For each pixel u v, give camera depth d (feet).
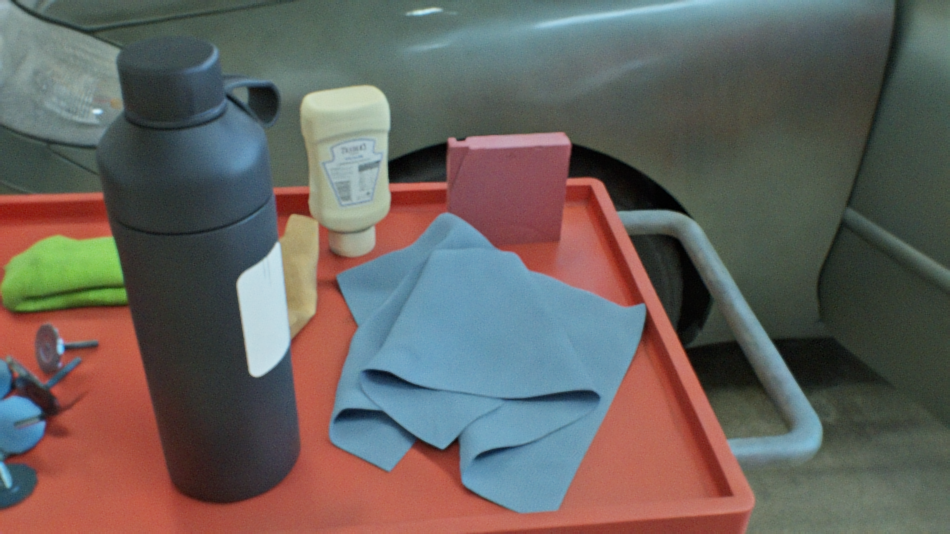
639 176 4.837
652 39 4.007
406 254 2.600
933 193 4.065
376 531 1.737
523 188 2.605
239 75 1.640
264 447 1.817
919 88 4.045
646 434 2.078
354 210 2.537
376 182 2.528
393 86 4.006
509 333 2.278
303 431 2.047
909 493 5.402
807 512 5.254
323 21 4.060
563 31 3.987
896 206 4.263
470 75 3.999
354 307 2.417
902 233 4.272
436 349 2.197
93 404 2.094
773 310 5.040
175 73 1.389
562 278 2.580
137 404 2.099
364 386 2.076
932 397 4.505
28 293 2.313
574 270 2.615
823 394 6.101
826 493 5.379
